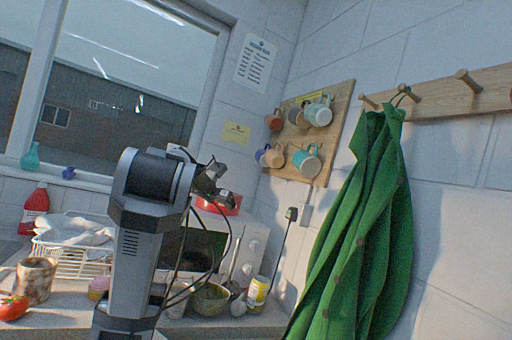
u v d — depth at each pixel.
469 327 0.469
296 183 1.097
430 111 0.614
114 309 0.370
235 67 1.315
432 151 0.608
